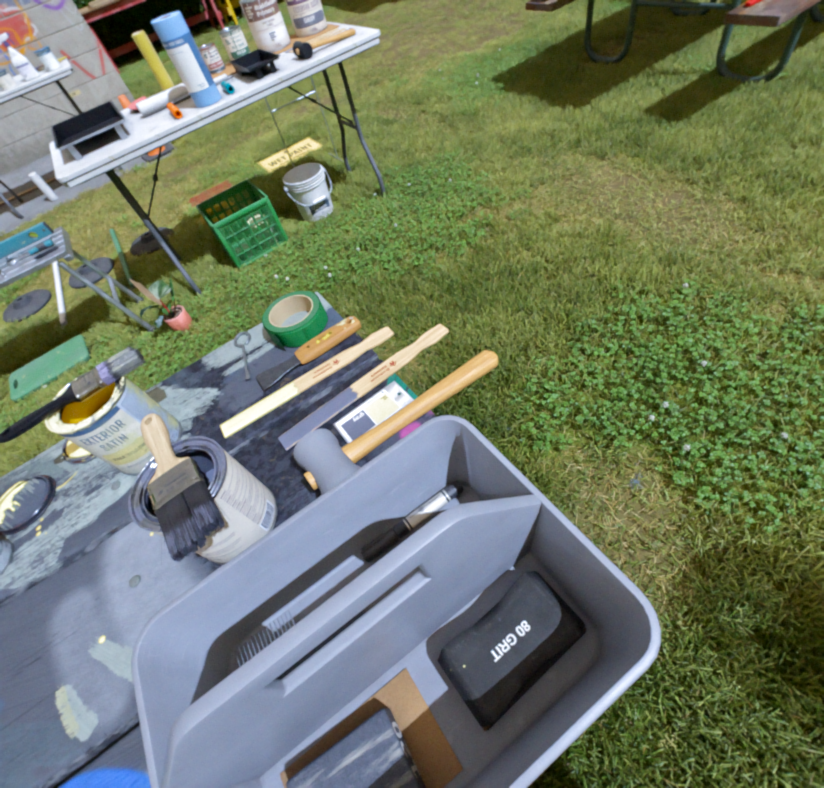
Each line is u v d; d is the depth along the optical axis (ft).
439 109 9.945
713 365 4.551
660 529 3.683
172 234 9.128
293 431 1.985
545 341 5.150
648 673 3.113
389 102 11.150
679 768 2.730
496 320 5.455
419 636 1.292
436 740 1.202
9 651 1.648
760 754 2.780
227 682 0.786
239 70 6.266
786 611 3.084
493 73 10.532
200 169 11.006
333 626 0.842
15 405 6.749
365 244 7.252
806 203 5.590
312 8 6.664
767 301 4.814
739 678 2.944
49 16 13.275
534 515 1.193
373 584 0.838
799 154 6.150
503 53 11.302
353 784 1.117
